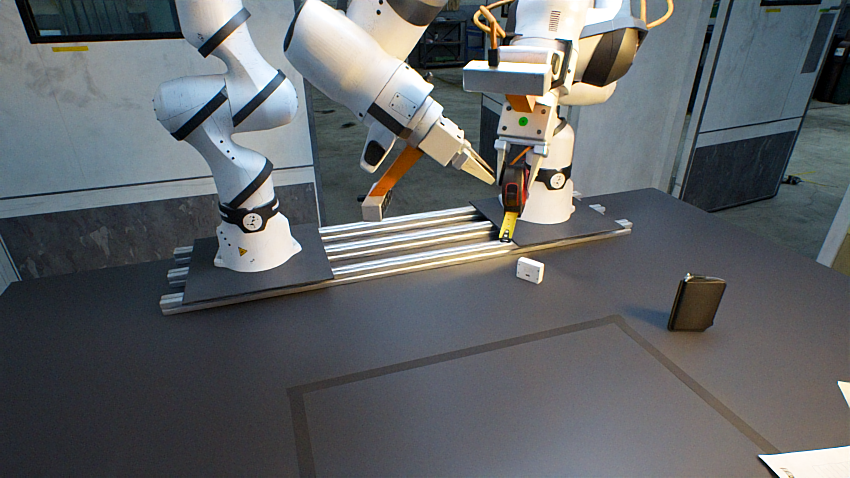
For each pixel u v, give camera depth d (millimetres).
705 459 632
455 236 1204
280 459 642
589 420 693
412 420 698
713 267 1074
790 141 3387
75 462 643
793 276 1035
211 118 868
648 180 3148
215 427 692
